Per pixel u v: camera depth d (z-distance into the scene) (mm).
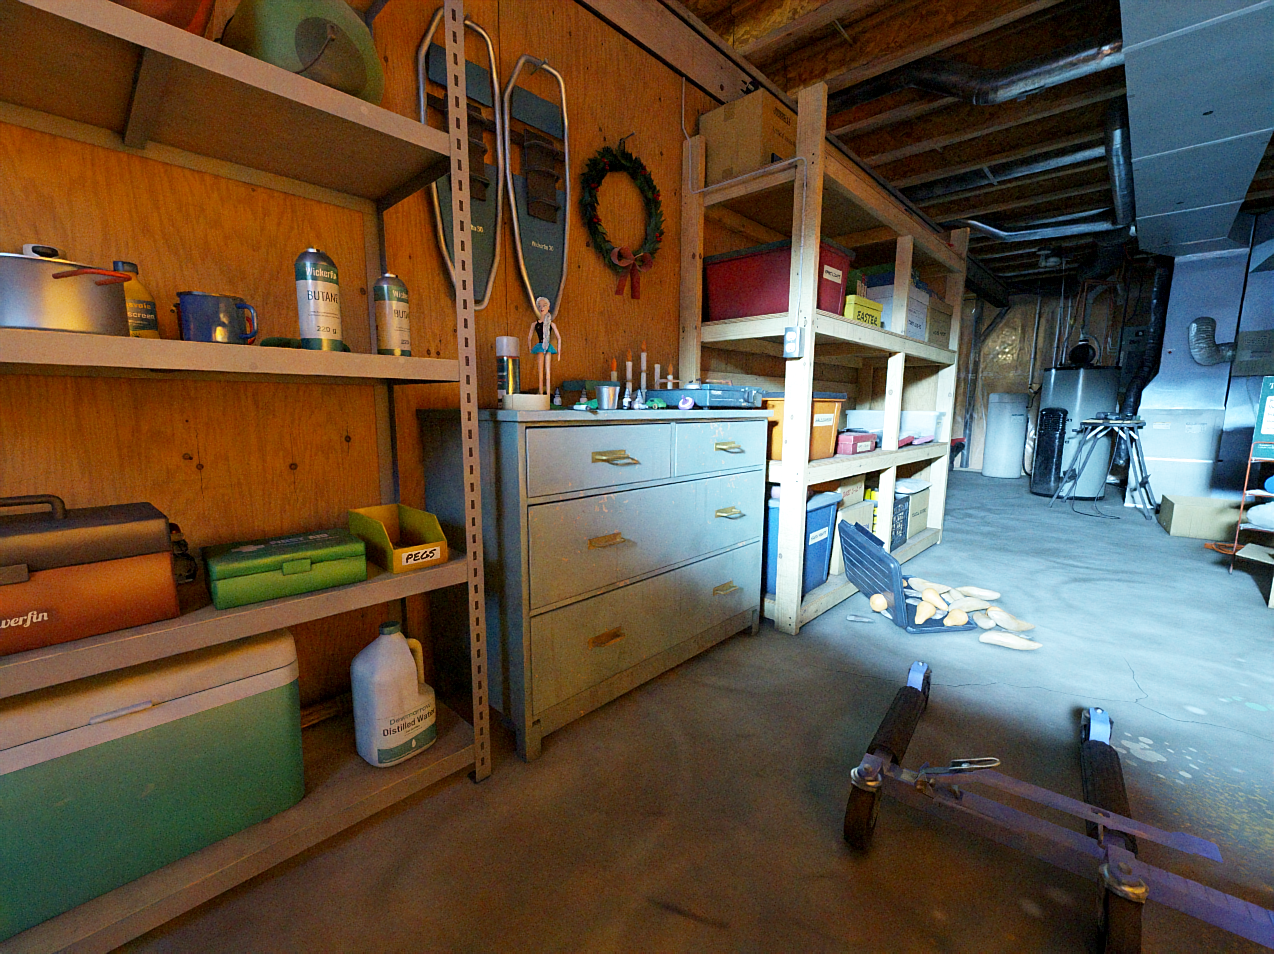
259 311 1226
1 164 938
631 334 2094
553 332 1825
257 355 858
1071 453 5136
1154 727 1487
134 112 920
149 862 885
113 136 1028
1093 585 2678
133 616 816
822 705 1584
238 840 956
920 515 3327
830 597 2282
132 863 869
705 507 1738
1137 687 1700
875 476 3743
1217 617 2278
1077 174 3878
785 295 2049
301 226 1268
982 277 5891
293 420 1298
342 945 872
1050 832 997
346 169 1187
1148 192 3288
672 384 2211
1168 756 1363
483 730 1242
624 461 1445
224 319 859
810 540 2180
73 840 815
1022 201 4089
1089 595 2534
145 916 829
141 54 781
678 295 2271
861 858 1048
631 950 868
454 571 1149
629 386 2033
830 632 2096
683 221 2225
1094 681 1735
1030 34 2479
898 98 2879
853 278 2541
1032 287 6524
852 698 1623
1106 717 1279
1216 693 1668
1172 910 944
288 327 1270
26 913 788
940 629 2079
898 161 3790
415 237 1461
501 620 1325
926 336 3000
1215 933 903
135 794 861
